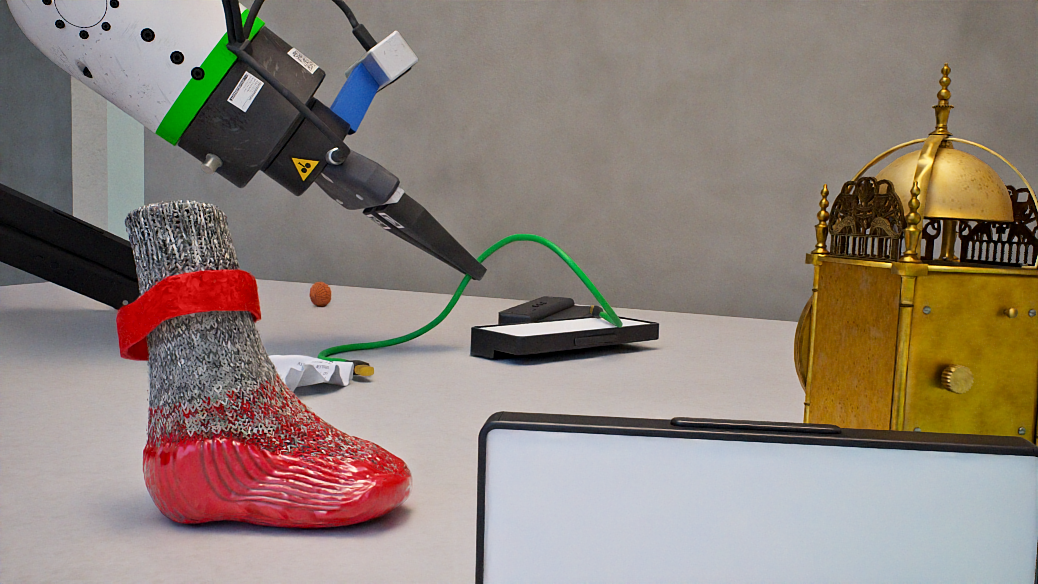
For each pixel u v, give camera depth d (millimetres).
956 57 1012
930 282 385
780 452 267
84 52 608
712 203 1122
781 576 270
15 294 1007
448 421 521
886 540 266
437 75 1245
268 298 1046
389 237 1291
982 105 1007
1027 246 412
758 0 1085
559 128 1187
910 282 380
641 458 271
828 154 1069
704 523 271
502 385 621
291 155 661
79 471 411
